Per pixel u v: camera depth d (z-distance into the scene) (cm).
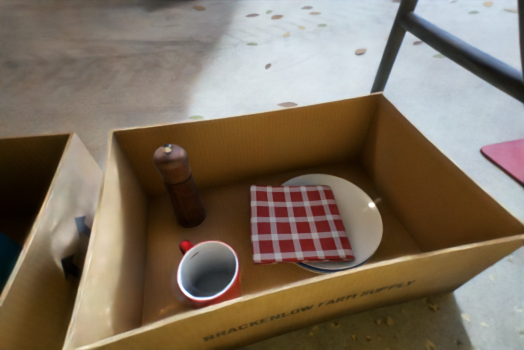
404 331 40.9
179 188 42.8
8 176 45.8
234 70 91.0
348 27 112.6
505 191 57.9
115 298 33.6
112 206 37.0
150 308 42.0
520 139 67.1
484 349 40.1
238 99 80.1
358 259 43.8
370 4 127.2
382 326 41.1
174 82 85.3
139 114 74.3
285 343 39.4
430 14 117.6
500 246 32.3
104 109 75.3
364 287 33.2
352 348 39.3
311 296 30.9
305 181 54.8
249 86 84.8
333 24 114.7
